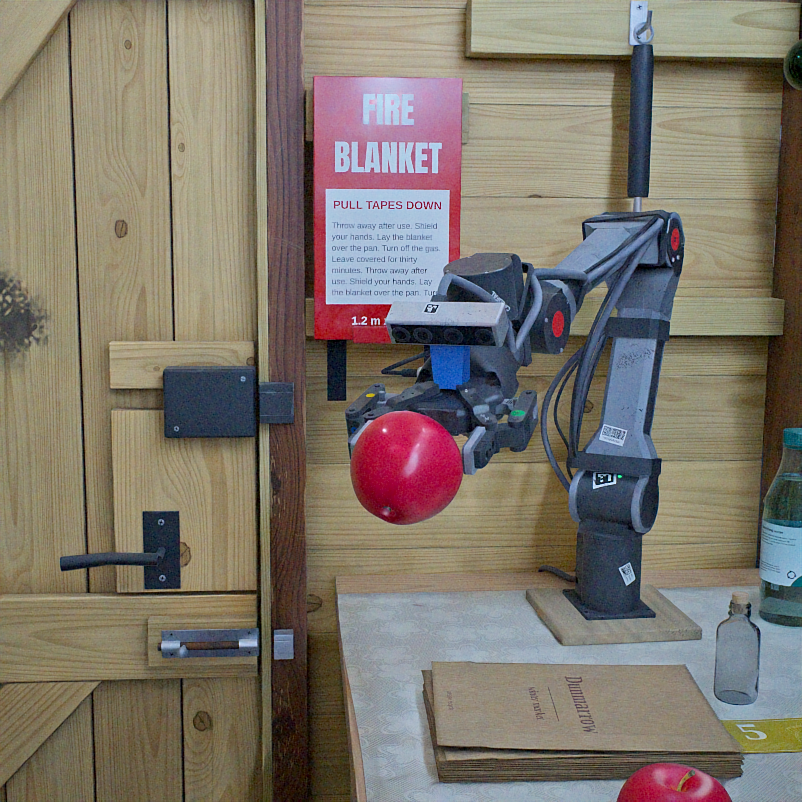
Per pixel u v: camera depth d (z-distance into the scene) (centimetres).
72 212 139.7
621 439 125.5
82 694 146.8
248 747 151.8
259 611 149.1
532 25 136.6
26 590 146.3
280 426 141.4
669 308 127.9
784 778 92.3
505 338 94.6
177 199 140.5
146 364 141.0
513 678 105.7
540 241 145.0
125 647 146.2
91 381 143.0
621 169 144.4
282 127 136.0
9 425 143.0
